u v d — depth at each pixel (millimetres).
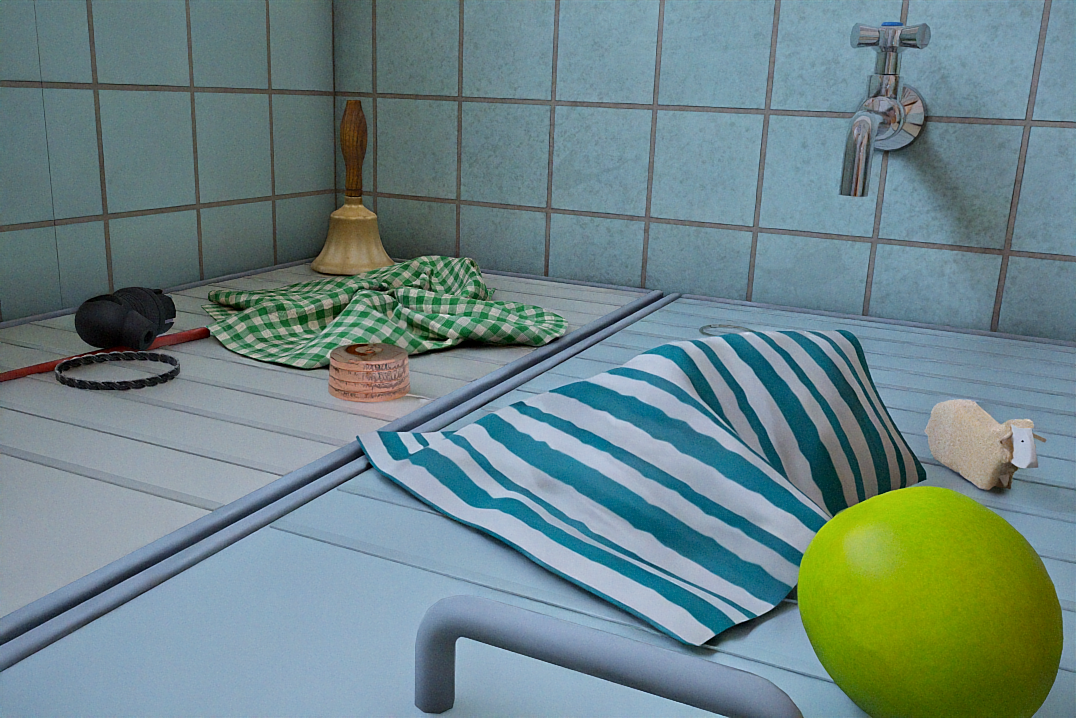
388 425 502
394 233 1013
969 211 773
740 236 857
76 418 500
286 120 946
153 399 534
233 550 368
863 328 779
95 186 757
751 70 821
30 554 359
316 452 469
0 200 687
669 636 319
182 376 578
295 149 964
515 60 912
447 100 952
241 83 884
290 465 452
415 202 993
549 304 822
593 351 676
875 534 261
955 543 253
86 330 598
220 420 508
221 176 878
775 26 805
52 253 731
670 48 847
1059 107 731
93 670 290
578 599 342
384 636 314
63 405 522
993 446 443
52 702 274
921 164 780
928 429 502
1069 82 724
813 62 799
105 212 769
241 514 398
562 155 912
